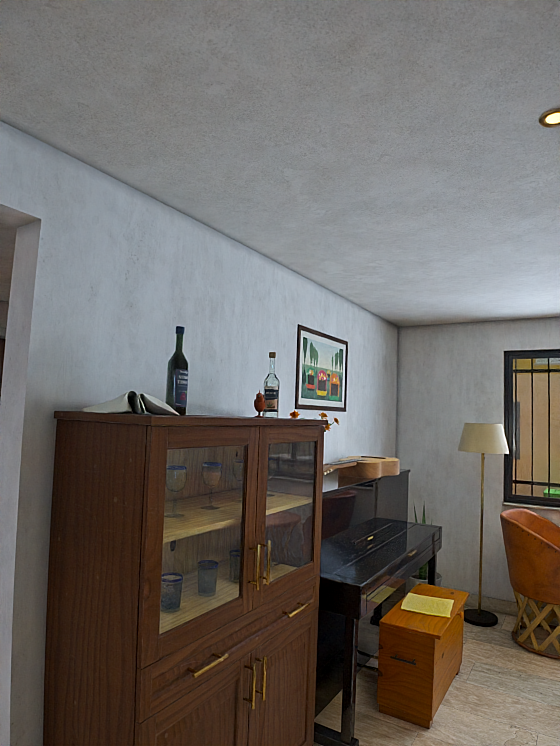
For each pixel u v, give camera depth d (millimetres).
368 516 2788
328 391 3130
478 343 3960
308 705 1940
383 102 1235
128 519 1269
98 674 1283
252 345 2422
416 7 924
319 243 2308
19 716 1358
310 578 1972
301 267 2699
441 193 1734
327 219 2019
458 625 2672
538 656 2940
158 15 968
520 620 3305
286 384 2693
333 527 2396
